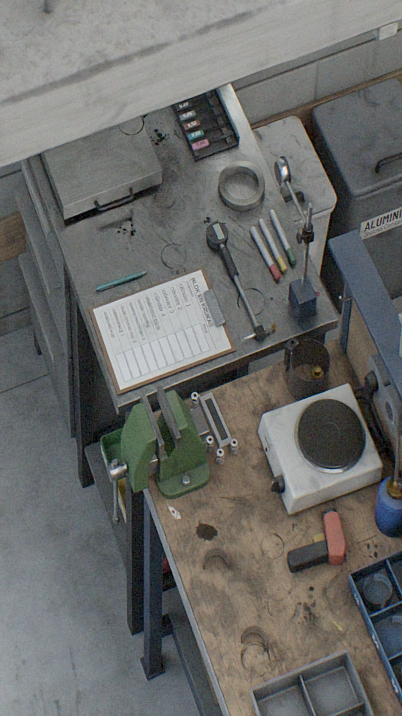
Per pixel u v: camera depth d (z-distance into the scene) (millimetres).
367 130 5160
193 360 4257
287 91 5266
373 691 3772
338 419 4056
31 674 4858
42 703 4809
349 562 3943
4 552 5069
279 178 4244
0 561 5054
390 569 3890
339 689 3776
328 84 5312
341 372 4219
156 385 4229
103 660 4868
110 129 4607
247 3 947
